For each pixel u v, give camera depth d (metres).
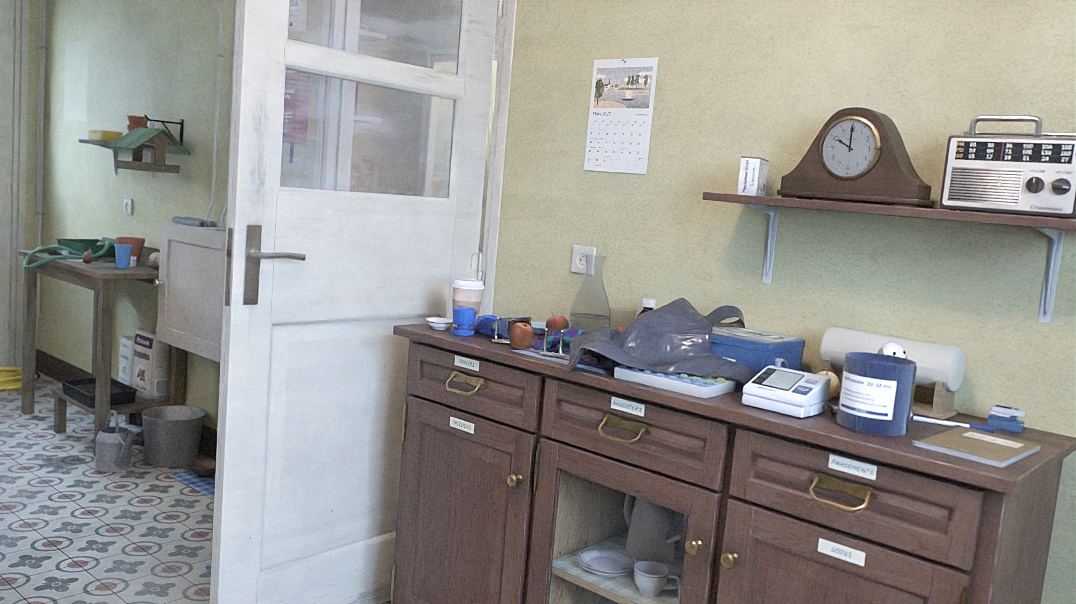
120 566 2.810
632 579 2.102
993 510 1.462
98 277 3.686
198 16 3.875
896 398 1.615
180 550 2.962
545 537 2.073
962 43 1.864
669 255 2.348
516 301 2.709
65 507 3.237
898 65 1.950
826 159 1.941
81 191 4.711
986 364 1.853
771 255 2.156
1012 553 1.541
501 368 2.148
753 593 1.736
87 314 4.710
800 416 1.693
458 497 2.262
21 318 5.087
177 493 3.467
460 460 2.253
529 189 2.661
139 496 3.403
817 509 1.638
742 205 2.206
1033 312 1.793
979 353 1.861
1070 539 1.763
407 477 2.387
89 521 3.132
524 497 2.112
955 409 1.859
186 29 3.945
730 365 1.904
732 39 2.209
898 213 1.763
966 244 1.871
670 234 2.344
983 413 1.860
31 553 2.847
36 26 4.943
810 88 2.082
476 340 2.253
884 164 1.860
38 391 4.750
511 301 2.722
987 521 1.468
